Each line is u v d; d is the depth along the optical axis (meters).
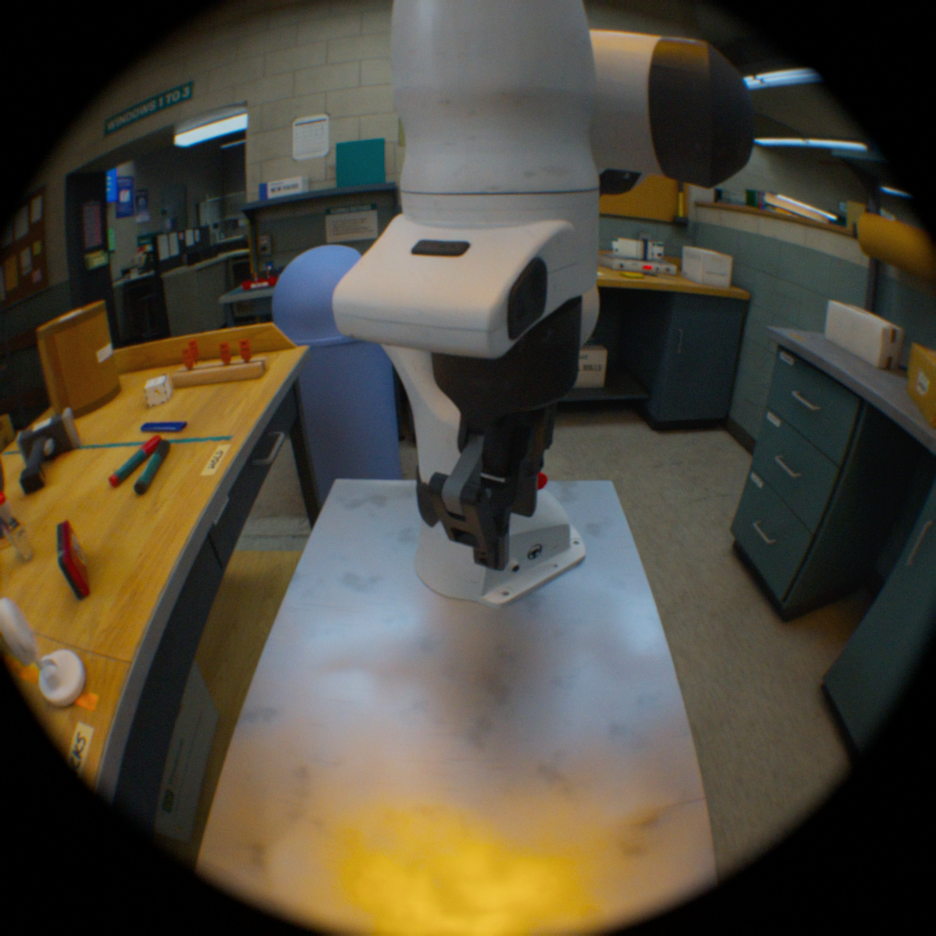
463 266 0.148
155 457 0.618
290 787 0.315
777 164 5.042
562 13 0.110
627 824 0.278
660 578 1.566
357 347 1.647
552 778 0.335
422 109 0.143
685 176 0.201
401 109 0.152
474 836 0.284
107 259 2.697
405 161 0.172
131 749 0.295
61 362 0.747
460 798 0.320
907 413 0.692
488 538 0.247
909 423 0.676
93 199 2.331
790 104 3.598
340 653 0.470
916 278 0.929
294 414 1.128
